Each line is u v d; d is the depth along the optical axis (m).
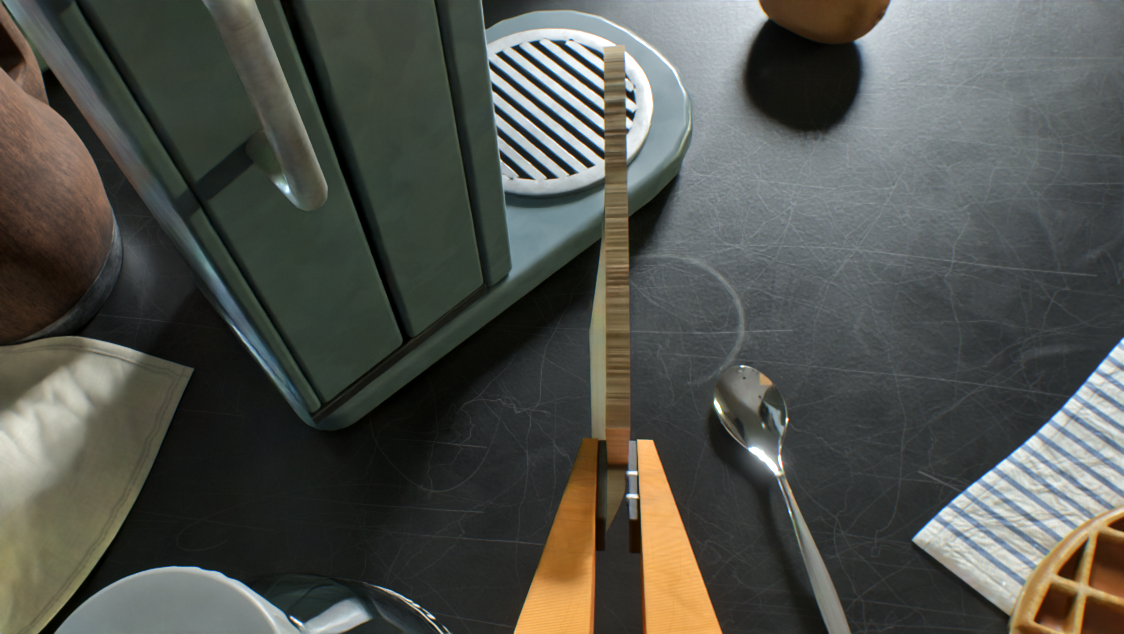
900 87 0.486
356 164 0.311
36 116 0.436
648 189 0.458
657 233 0.468
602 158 0.464
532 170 0.463
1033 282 0.422
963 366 0.409
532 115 0.481
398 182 0.333
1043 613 0.346
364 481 0.430
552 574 0.152
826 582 0.369
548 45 0.502
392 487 0.426
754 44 0.516
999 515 0.375
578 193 0.456
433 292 0.404
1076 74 0.471
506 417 0.433
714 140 0.489
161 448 0.456
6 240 0.418
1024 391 0.399
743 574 0.382
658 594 0.145
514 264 0.443
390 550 0.412
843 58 0.501
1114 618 0.341
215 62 0.245
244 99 0.260
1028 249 0.430
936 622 0.362
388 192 0.333
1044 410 0.394
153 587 0.141
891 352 0.417
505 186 0.461
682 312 0.444
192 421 0.461
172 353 0.482
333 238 0.331
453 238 0.384
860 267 0.440
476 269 0.415
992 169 0.453
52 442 0.467
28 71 0.489
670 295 0.450
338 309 0.365
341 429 0.445
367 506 0.424
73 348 0.486
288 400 0.432
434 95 0.312
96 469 0.455
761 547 0.386
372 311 0.382
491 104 0.337
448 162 0.344
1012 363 0.406
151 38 0.227
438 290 0.406
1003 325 0.415
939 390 0.405
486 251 0.410
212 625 0.136
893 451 0.396
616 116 0.171
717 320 0.439
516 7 0.561
